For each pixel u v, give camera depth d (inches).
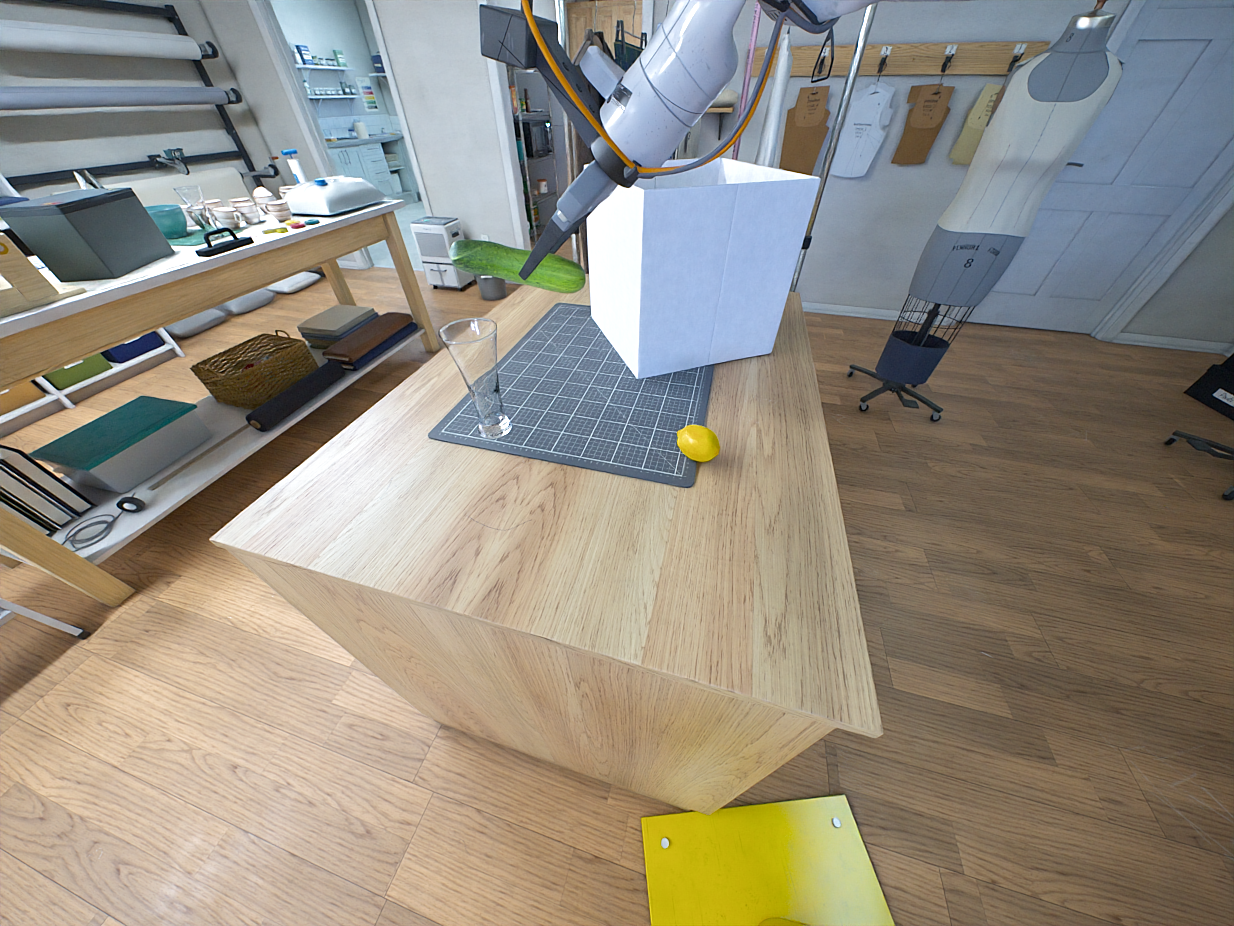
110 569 58.81
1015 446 78.03
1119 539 61.55
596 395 29.38
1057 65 52.44
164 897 34.34
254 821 38.08
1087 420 84.09
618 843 36.89
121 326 51.10
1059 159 54.90
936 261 69.07
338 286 101.93
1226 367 85.26
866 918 32.99
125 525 56.13
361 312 96.66
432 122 120.58
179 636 51.39
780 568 18.71
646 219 23.60
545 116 164.05
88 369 91.95
